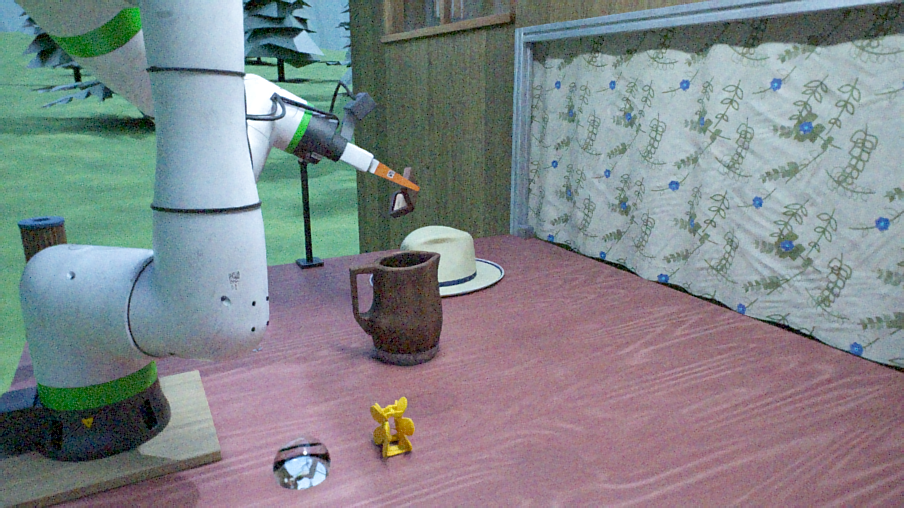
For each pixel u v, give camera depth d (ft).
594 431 2.778
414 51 9.033
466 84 7.754
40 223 3.240
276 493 2.365
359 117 3.820
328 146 3.745
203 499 2.334
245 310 2.314
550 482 2.425
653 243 4.841
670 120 4.591
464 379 3.264
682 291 4.973
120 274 2.326
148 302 2.279
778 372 3.348
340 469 2.508
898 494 2.369
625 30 4.630
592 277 4.978
